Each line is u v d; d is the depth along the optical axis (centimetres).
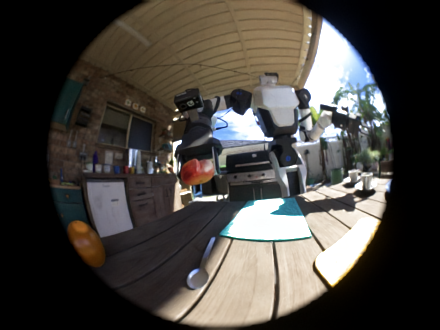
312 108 290.9
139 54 78.1
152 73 130.0
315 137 47.0
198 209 37.9
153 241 14.7
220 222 26.1
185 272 8.2
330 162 303.4
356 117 14.7
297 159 50.6
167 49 89.8
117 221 63.9
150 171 132.1
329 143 301.2
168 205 148.5
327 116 29.9
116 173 84.1
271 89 45.6
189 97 22.5
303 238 11.2
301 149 360.2
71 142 36.2
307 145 352.4
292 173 47.7
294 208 24.4
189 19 46.4
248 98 53.9
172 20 41.1
